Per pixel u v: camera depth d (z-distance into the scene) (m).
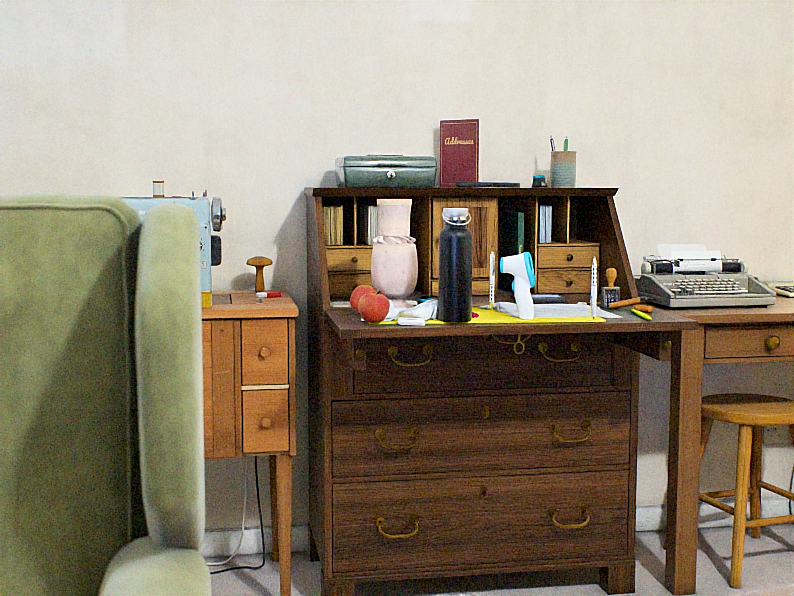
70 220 1.283
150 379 1.114
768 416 2.797
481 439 2.637
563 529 2.699
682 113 3.122
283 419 2.551
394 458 2.604
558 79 3.048
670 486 2.740
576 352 2.656
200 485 1.178
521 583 2.815
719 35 3.117
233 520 3.019
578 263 2.886
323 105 2.942
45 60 2.806
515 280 2.320
